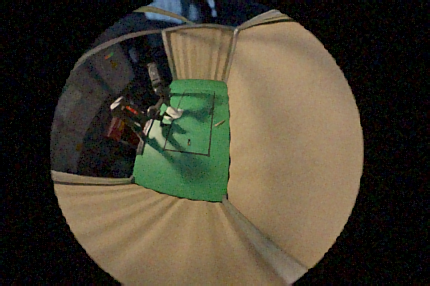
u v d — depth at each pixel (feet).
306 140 0.270
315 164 0.192
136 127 1.534
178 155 1.955
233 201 1.355
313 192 0.167
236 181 1.400
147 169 1.802
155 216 0.707
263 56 0.456
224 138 2.137
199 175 1.842
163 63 4.583
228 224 0.774
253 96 0.950
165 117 2.249
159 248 0.274
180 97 2.570
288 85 0.324
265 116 0.710
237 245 0.393
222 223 0.822
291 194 0.325
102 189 0.575
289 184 0.371
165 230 0.512
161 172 1.810
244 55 0.918
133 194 1.014
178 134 2.118
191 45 1.424
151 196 1.335
